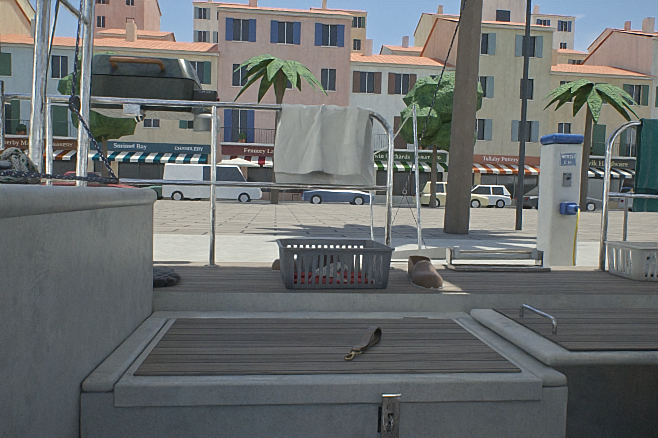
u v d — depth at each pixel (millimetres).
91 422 900
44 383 759
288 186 1957
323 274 1580
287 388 918
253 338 1165
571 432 1591
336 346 1121
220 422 923
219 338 1157
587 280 1857
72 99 1451
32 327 718
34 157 1454
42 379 752
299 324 1300
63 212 814
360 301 1500
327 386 925
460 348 1131
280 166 1939
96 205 937
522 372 1003
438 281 1598
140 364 990
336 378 945
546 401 986
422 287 1600
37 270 729
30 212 691
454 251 2062
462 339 1203
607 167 2086
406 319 1382
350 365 999
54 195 755
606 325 1241
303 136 1948
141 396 892
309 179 1993
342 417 946
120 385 888
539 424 987
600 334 1156
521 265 2074
